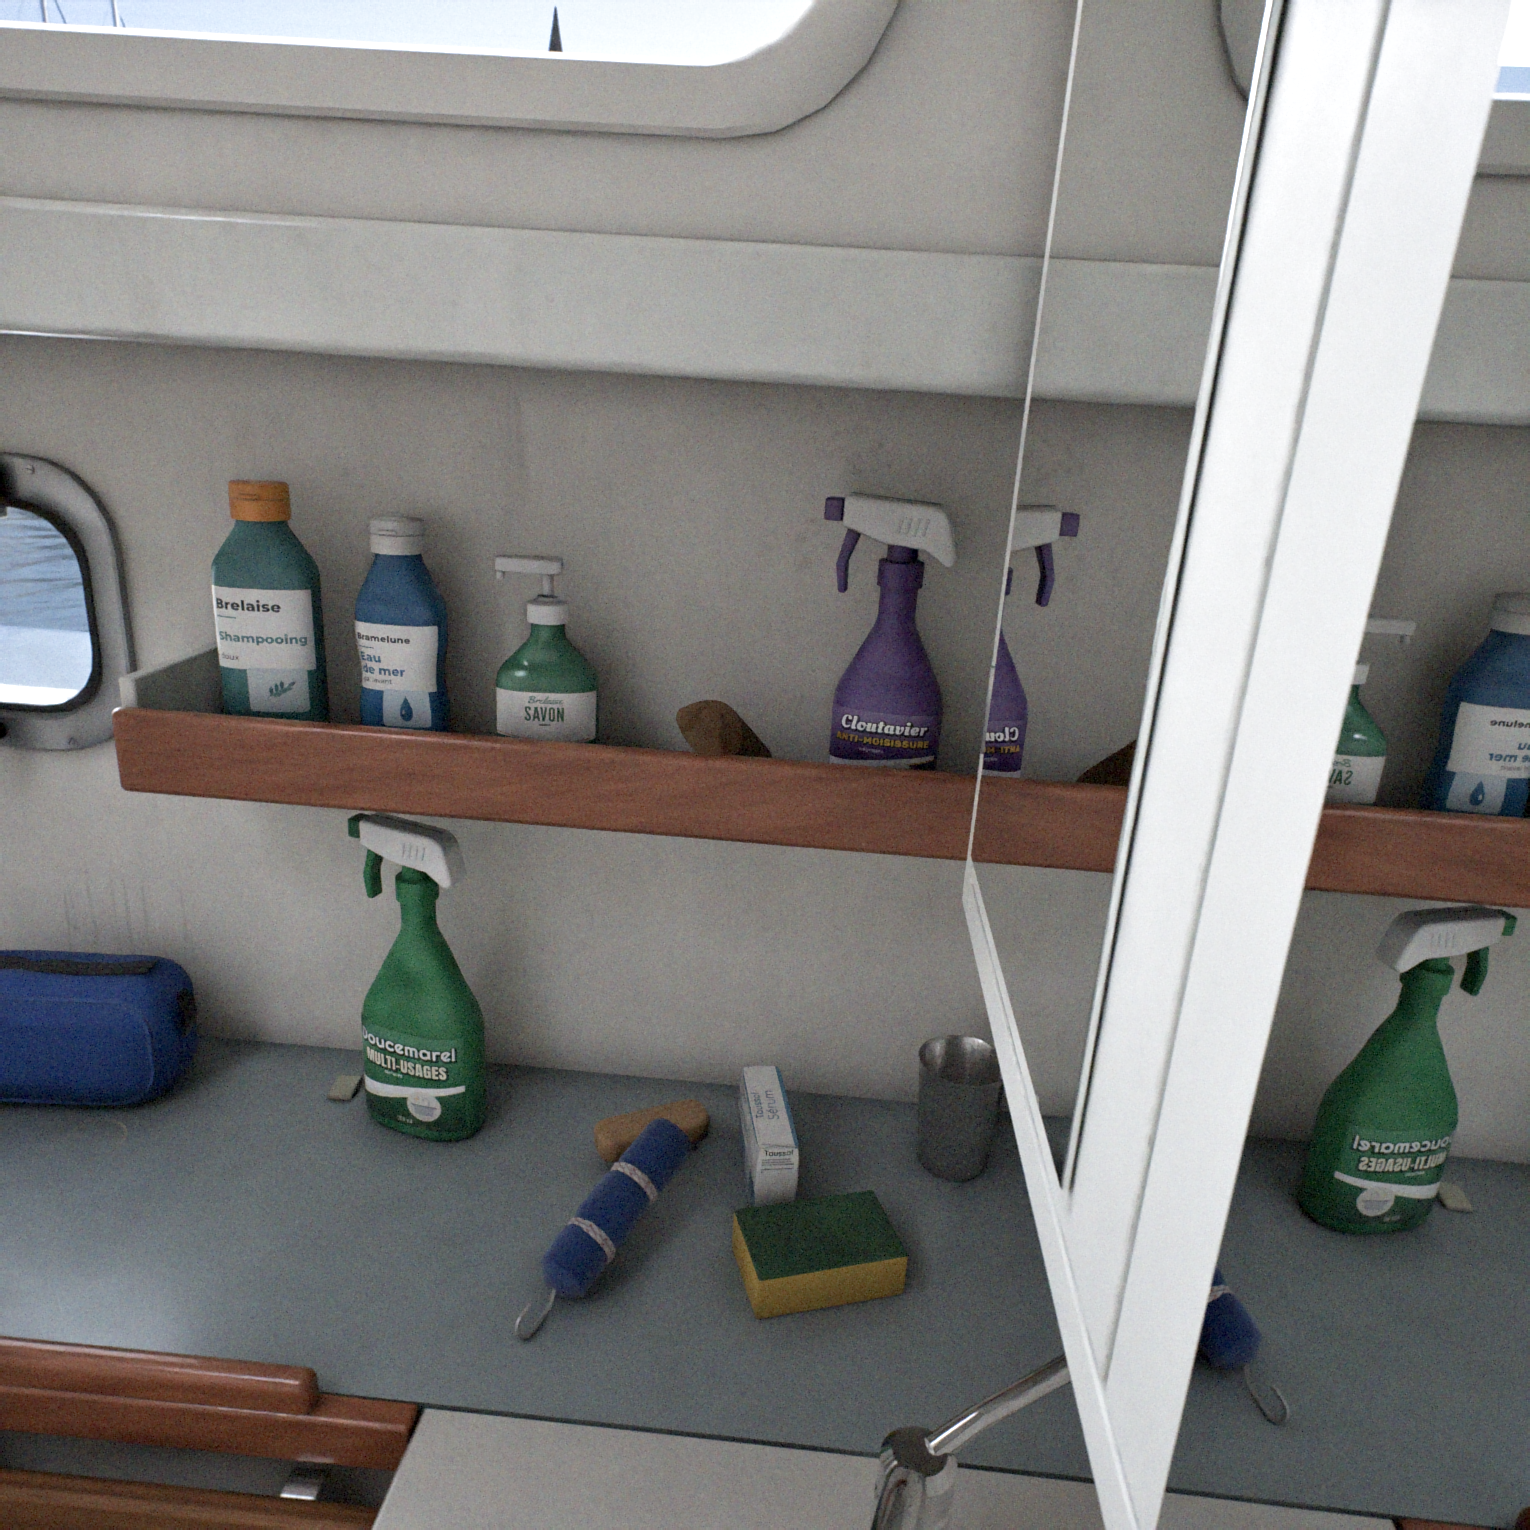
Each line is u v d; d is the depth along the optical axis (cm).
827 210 52.6
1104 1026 29.5
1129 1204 26.2
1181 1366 22.1
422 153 53.2
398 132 53.0
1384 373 16.9
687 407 82.7
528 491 85.6
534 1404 68.4
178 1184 84.8
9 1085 89.9
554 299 53.6
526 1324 74.1
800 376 54.0
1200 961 22.7
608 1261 76.9
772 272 52.5
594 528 86.1
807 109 50.9
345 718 92.6
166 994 91.2
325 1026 102.3
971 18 49.8
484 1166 88.6
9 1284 74.9
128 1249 78.4
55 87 52.9
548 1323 74.3
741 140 52.0
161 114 53.5
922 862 92.8
